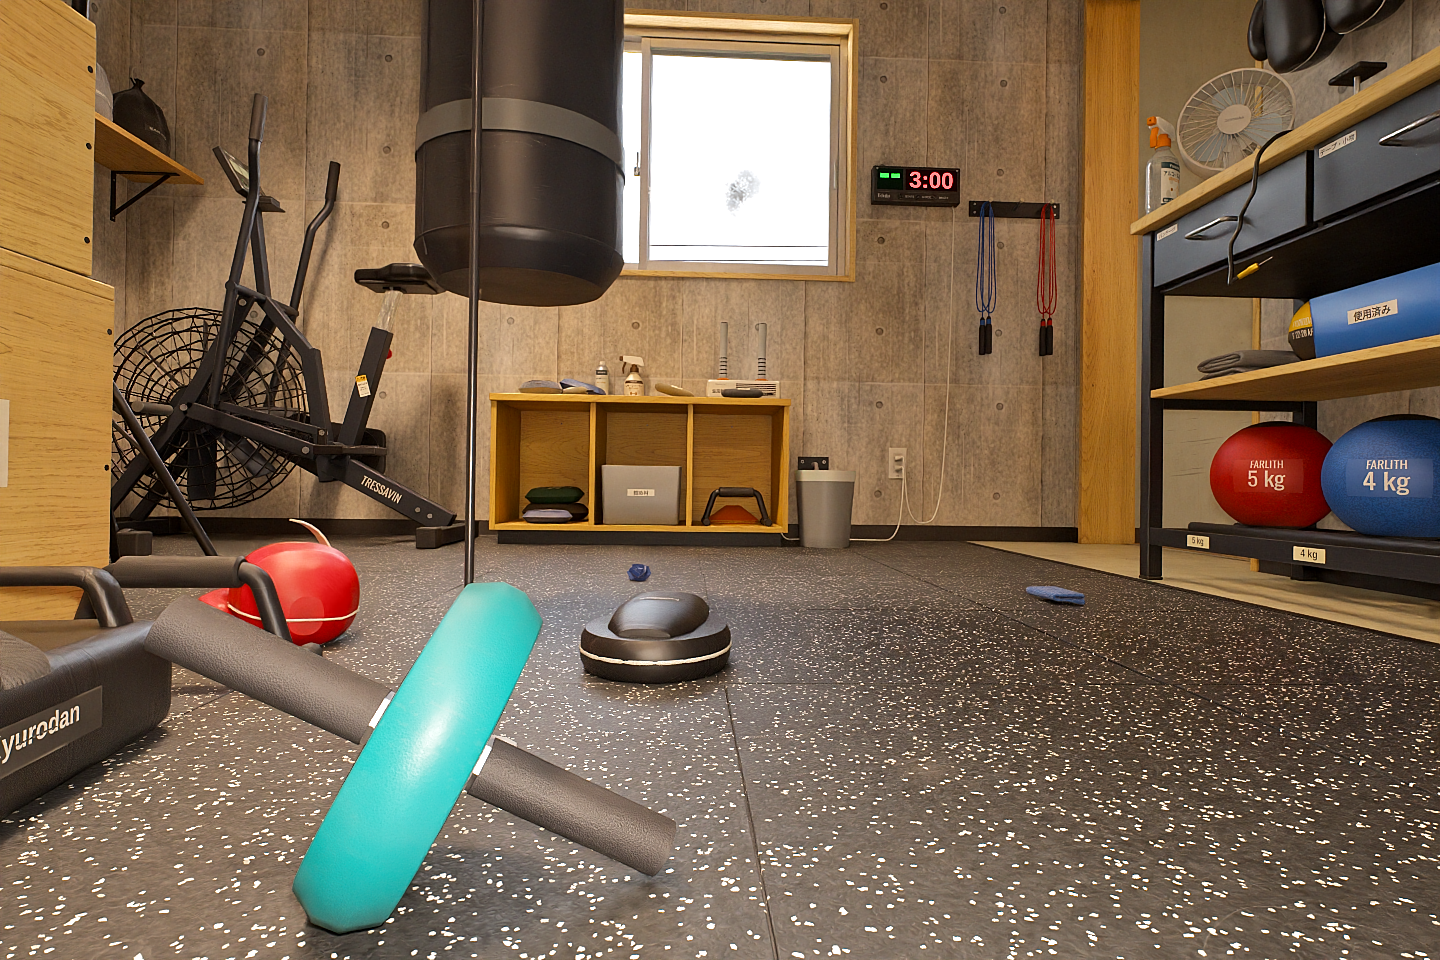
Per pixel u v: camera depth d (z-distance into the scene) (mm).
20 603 831
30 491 842
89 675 557
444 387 2962
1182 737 691
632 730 688
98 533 942
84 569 632
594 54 1272
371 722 394
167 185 2915
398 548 2403
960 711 760
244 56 2934
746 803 545
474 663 355
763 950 368
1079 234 3063
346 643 1029
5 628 620
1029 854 468
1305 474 1579
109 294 954
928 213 3065
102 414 945
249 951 362
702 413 2975
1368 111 1271
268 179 2934
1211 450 3117
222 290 2922
